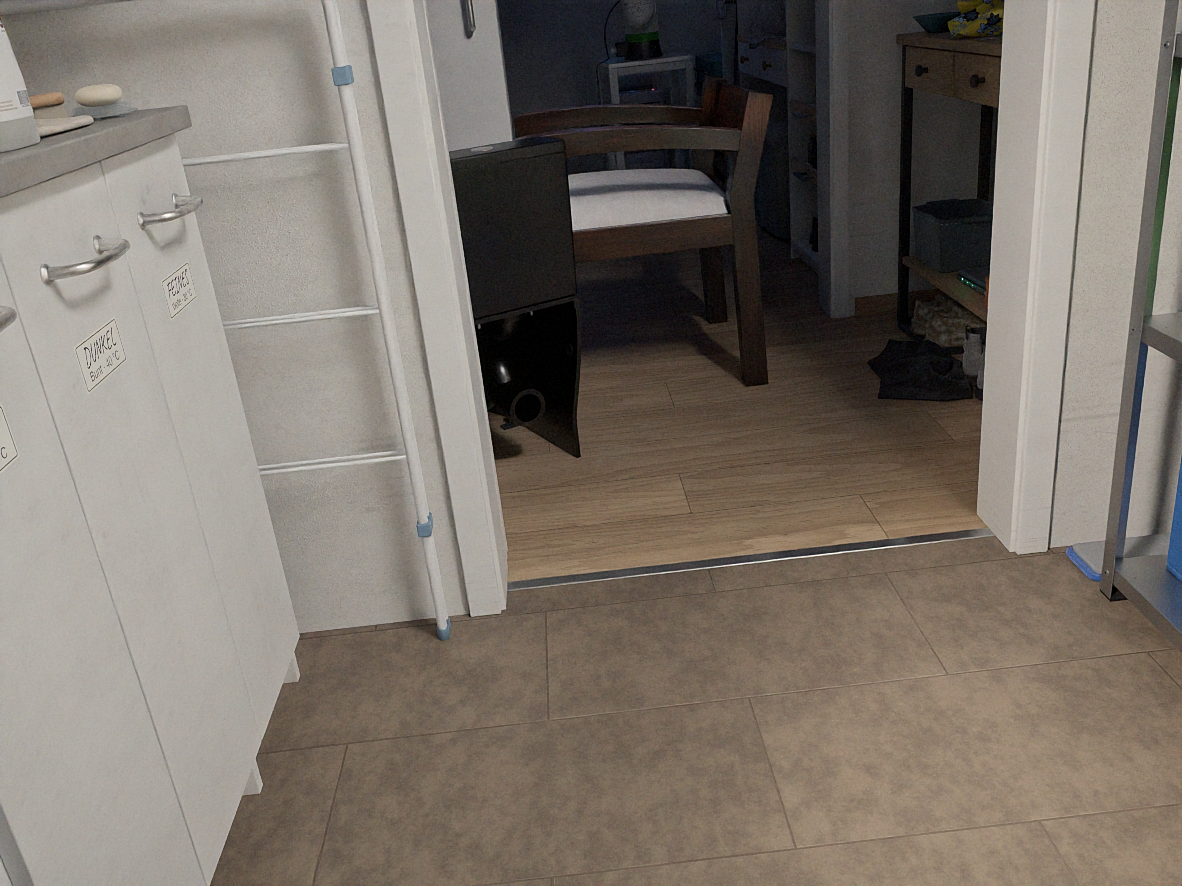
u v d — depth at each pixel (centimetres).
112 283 112.1
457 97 281.9
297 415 167.5
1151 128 141.7
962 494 206.1
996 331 179.6
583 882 125.6
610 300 360.8
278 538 175.9
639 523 208.4
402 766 148.2
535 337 248.9
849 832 128.6
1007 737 141.3
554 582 190.2
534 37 538.2
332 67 147.3
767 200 421.9
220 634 132.3
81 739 94.7
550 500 221.9
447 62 278.3
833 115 293.6
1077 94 152.9
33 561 90.0
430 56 160.0
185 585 122.8
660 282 376.2
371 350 163.9
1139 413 158.4
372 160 152.5
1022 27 157.6
